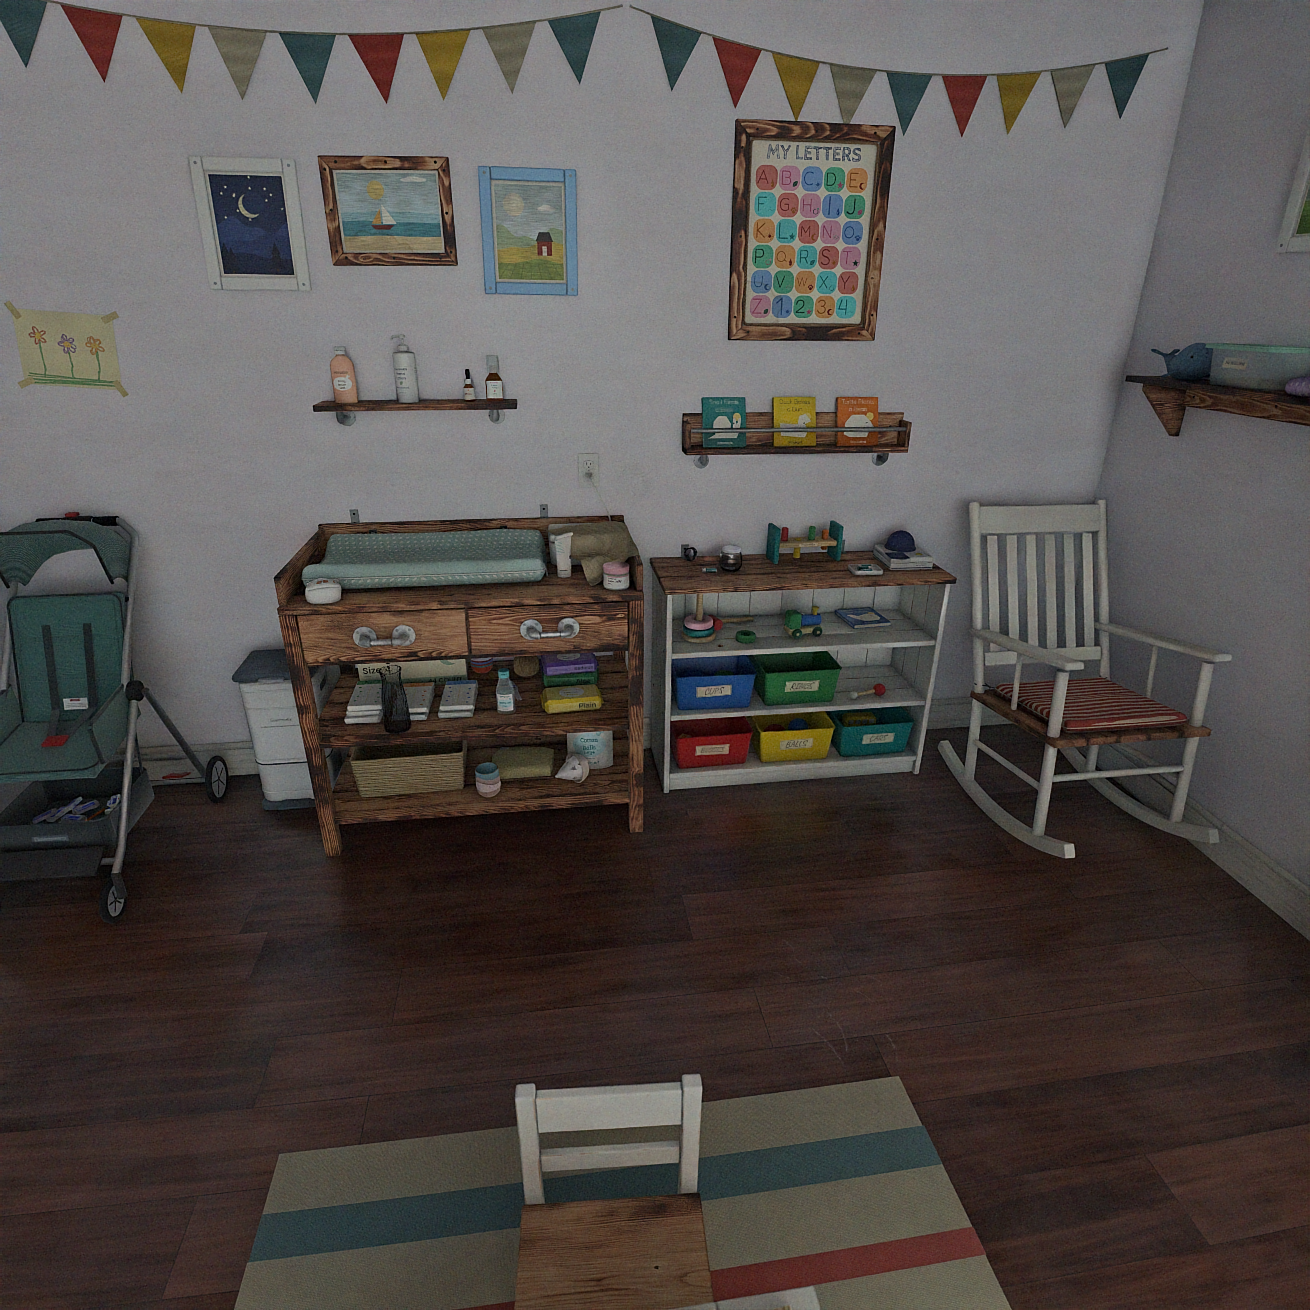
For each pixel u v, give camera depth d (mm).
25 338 2307
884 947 2199
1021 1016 1982
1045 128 2485
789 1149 1658
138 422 2447
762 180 2424
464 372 2532
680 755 2864
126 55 2078
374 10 2120
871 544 2984
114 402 2414
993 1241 1490
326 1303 1381
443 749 2884
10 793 2523
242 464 2543
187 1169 1599
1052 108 2464
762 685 2835
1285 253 2197
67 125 2119
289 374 2458
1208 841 2432
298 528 2651
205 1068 1818
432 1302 1386
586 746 2739
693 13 2230
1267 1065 1845
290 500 2611
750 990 2056
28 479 2464
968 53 2369
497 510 2726
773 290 2559
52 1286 1392
